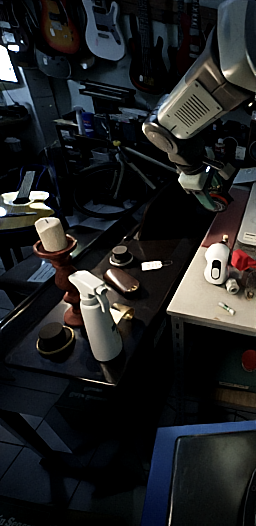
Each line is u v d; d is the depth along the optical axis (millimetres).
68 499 985
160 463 468
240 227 1004
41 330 538
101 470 983
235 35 213
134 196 2794
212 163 485
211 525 260
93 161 2491
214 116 320
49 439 1118
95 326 483
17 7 1902
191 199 1240
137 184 2700
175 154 452
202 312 686
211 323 702
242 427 537
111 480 1047
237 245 968
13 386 583
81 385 536
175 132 389
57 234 480
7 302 1621
